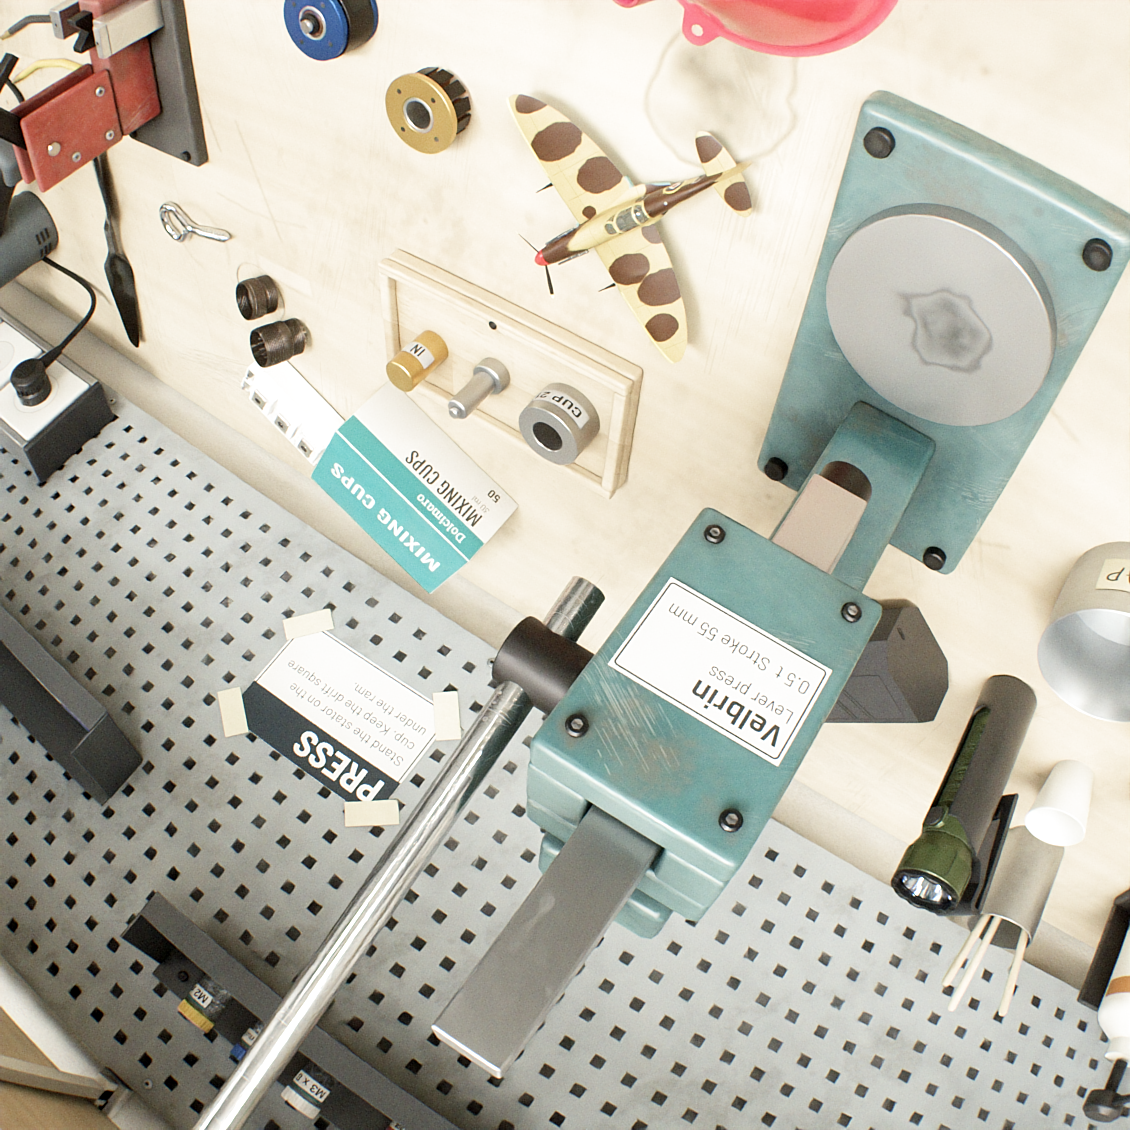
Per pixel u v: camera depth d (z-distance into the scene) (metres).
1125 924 0.597
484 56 0.455
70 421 0.845
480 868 0.709
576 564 0.731
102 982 0.597
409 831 0.289
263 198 0.644
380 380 0.716
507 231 0.535
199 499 0.852
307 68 0.529
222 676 0.754
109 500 0.844
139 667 0.750
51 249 0.890
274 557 0.823
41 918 0.618
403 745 0.733
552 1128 0.574
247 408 0.882
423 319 0.614
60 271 0.929
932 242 0.354
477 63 0.461
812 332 0.435
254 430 0.904
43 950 0.603
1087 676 0.458
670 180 0.449
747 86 0.389
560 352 0.551
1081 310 0.344
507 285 0.567
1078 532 0.442
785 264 0.445
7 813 0.662
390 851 0.288
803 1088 0.597
